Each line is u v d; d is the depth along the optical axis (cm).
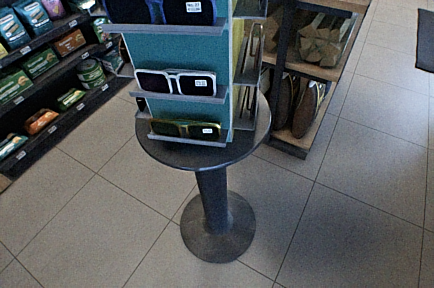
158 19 31.8
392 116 165.2
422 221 118.4
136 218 127.1
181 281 107.3
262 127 55.1
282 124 145.4
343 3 79.4
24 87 134.5
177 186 138.2
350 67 202.8
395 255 109.2
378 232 116.5
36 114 152.3
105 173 145.7
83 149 158.3
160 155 51.4
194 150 51.8
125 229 123.5
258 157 148.4
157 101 46.6
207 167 49.0
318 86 117.3
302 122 132.5
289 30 93.5
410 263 106.5
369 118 164.8
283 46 99.3
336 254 111.4
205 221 120.1
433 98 175.4
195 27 28.4
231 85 40.4
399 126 159.2
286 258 111.6
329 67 103.8
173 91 39.9
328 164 143.0
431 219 118.7
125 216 128.0
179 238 119.7
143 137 54.7
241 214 123.6
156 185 139.2
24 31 125.4
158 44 36.3
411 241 112.6
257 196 132.3
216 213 98.9
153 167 147.1
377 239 114.4
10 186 142.2
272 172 141.3
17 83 130.2
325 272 106.8
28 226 125.7
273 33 104.8
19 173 148.1
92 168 148.4
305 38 98.6
